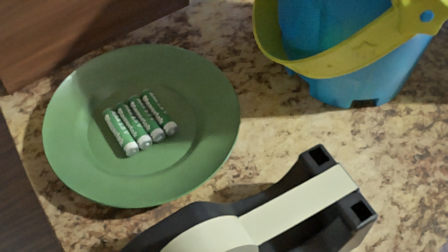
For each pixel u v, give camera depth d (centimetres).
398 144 35.3
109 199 30.7
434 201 32.3
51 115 34.8
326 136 35.8
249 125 36.3
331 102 37.1
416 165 34.2
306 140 35.5
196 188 31.1
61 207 32.1
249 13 43.9
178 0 43.2
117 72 37.8
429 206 32.1
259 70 39.7
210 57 40.5
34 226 128.8
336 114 37.0
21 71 37.3
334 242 27.3
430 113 37.1
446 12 24.3
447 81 39.3
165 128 34.6
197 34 42.2
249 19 43.4
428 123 36.5
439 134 35.9
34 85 38.8
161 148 34.5
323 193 26.9
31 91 38.4
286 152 34.9
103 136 35.1
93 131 35.4
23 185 136.7
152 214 32.0
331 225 27.5
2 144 145.5
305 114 37.0
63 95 36.0
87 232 31.1
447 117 36.9
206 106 35.8
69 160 32.7
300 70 32.3
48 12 35.1
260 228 25.6
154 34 42.3
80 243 30.6
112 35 41.2
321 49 32.6
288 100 37.8
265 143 35.4
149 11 42.0
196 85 37.0
